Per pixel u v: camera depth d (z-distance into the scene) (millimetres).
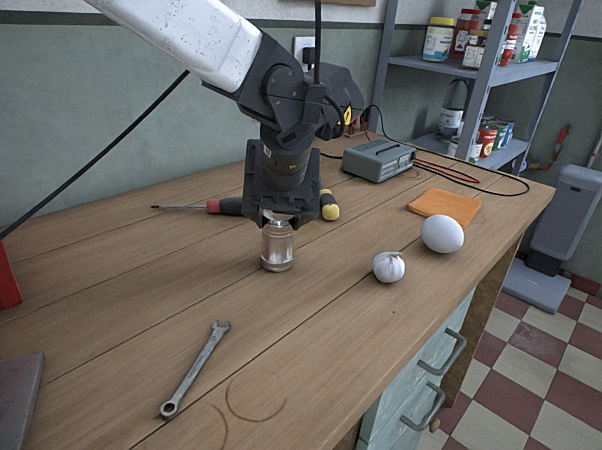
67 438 362
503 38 1044
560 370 1635
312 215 514
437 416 1404
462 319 742
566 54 1847
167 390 413
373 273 622
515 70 1259
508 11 1001
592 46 1776
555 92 1923
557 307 1923
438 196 886
